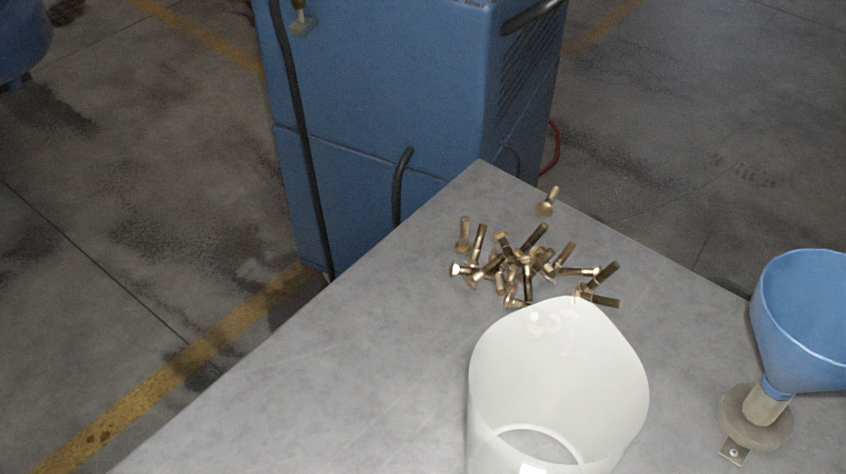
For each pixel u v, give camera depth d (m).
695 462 0.680
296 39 1.298
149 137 2.404
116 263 2.021
